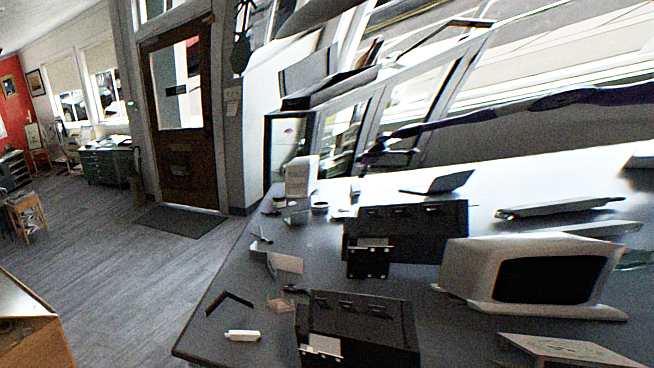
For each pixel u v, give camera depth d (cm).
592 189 206.8
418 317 163.1
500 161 235.4
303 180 249.5
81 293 385.0
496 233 193.7
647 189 202.2
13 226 609.8
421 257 177.8
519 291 159.0
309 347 138.0
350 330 136.2
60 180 774.9
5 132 832.5
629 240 183.0
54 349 213.8
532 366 147.5
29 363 206.7
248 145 375.7
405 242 174.3
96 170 628.7
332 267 192.7
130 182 511.5
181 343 177.7
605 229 184.0
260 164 394.4
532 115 339.4
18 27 422.2
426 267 182.9
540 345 145.7
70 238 510.7
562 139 340.2
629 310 161.2
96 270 414.4
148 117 456.1
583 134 336.9
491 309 162.0
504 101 338.3
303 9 175.7
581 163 221.7
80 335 329.0
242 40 332.0
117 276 390.1
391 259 182.2
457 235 167.4
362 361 141.9
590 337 154.5
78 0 422.1
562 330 156.5
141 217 491.1
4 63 794.3
